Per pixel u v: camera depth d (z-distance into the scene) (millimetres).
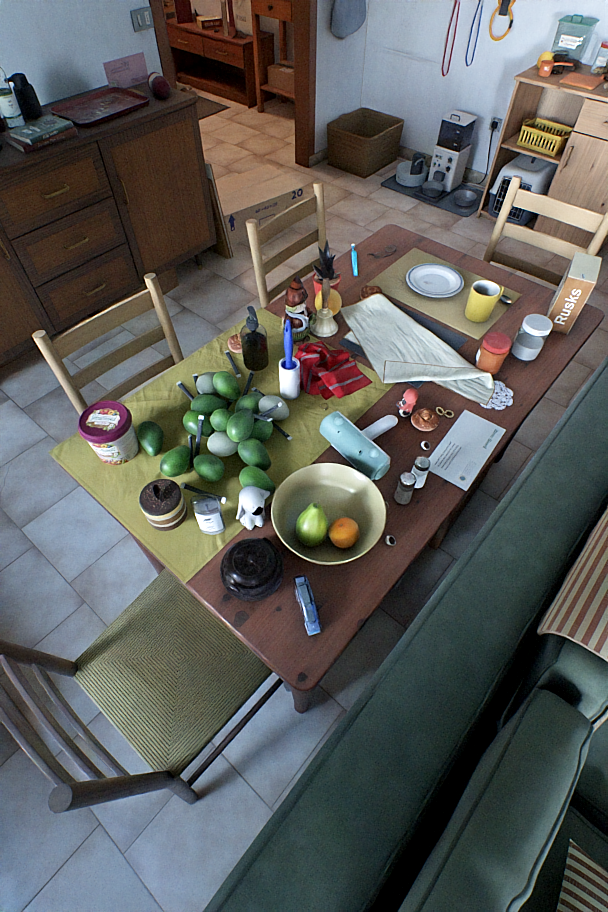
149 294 1375
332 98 3492
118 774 874
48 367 2394
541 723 710
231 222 2937
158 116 2131
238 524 1031
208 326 2580
